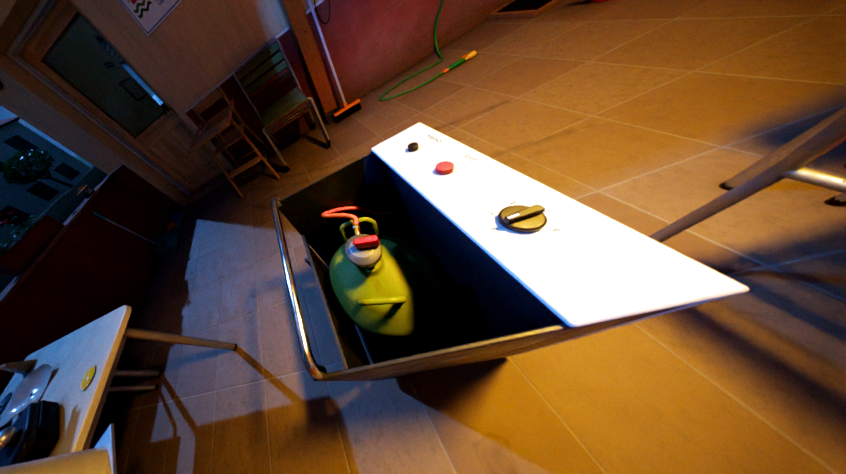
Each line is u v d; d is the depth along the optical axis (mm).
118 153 2188
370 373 336
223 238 1871
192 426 1031
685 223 483
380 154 481
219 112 1868
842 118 297
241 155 2354
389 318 467
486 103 1240
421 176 390
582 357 578
